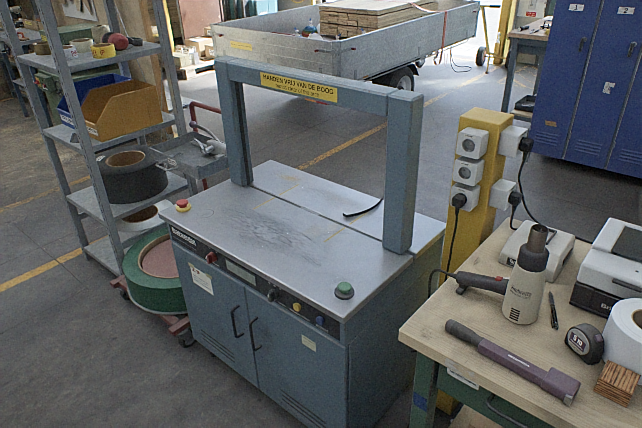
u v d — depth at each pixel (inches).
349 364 57.36
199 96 229.09
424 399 48.22
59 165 103.59
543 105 143.13
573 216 125.58
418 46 181.94
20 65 91.98
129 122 94.12
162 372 85.52
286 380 68.45
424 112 198.82
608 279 42.79
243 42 172.74
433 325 44.57
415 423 50.97
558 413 36.20
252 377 76.01
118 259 100.08
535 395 37.64
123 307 100.84
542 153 149.22
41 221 132.72
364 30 189.47
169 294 86.91
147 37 159.96
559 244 50.30
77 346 91.67
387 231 60.47
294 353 63.59
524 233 52.29
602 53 127.63
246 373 76.94
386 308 60.44
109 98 97.84
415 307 68.02
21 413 79.13
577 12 127.59
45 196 145.53
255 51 170.35
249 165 77.99
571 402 36.98
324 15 199.37
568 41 131.80
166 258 95.85
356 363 58.72
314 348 59.59
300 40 154.19
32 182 154.22
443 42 195.27
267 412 77.69
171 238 74.79
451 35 199.02
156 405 79.57
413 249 61.79
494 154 52.49
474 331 43.74
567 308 45.91
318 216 69.67
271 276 58.04
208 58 272.70
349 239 64.27
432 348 42.35
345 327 53.50
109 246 113.86
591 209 128.29
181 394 81.30
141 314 98.79
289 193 76.04
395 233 59.69
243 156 76.33
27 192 148.24
